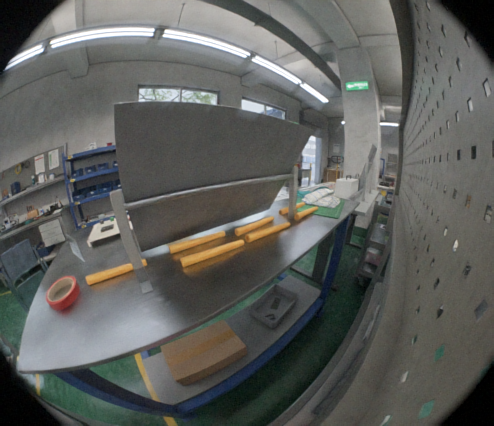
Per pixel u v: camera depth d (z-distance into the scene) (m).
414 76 0.134
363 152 1.758
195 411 0.341
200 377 0.437
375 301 0.759
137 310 0.180
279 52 1.975
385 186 2.144
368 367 0.074
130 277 0.248
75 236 0.385
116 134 0.136
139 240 0.291
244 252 0.351
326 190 0.666
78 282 0.193
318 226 0.466
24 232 0.787
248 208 0.489
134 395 0.159
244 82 3.029
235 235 0.431
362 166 1.828
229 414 0.351
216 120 0.215
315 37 1.369
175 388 0.369
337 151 6.663
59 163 1.211
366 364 0.077
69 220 1.371
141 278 0.234
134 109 0.130
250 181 0.368
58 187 1.308
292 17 0.994
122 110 0.120
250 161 0.336
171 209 0.295
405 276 0.171
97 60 0.949
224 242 0.395
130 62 1.445
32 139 0.661
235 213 0.463
